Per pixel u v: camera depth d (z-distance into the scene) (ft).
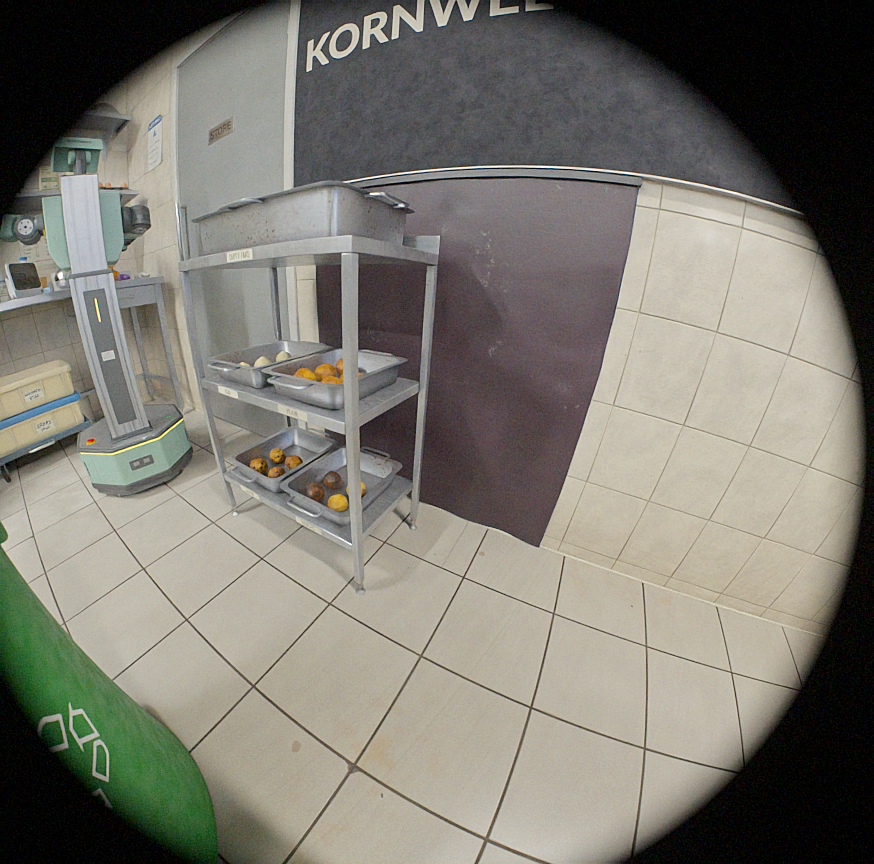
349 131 2.580
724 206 1.533
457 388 3.314
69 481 3.998
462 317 2.979
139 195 4.854
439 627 2.680
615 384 2.536
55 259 2.487
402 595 2.973
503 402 3.120
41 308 4.375
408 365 3.489
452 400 3.404
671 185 1.675
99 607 2.368
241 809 1.327
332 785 1.549
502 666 2.350
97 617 2.274
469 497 3.780
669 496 2.620
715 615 2.565
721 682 1.938
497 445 3.345
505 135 2.034
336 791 1.522
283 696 2.045
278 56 2.489
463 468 3.678
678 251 1.860
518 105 1.868
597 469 2.914
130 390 3.499
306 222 1.733
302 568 3.178
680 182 1.590
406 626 2.679
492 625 2.701
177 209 4.173
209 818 1.158
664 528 2.750
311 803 1.435
